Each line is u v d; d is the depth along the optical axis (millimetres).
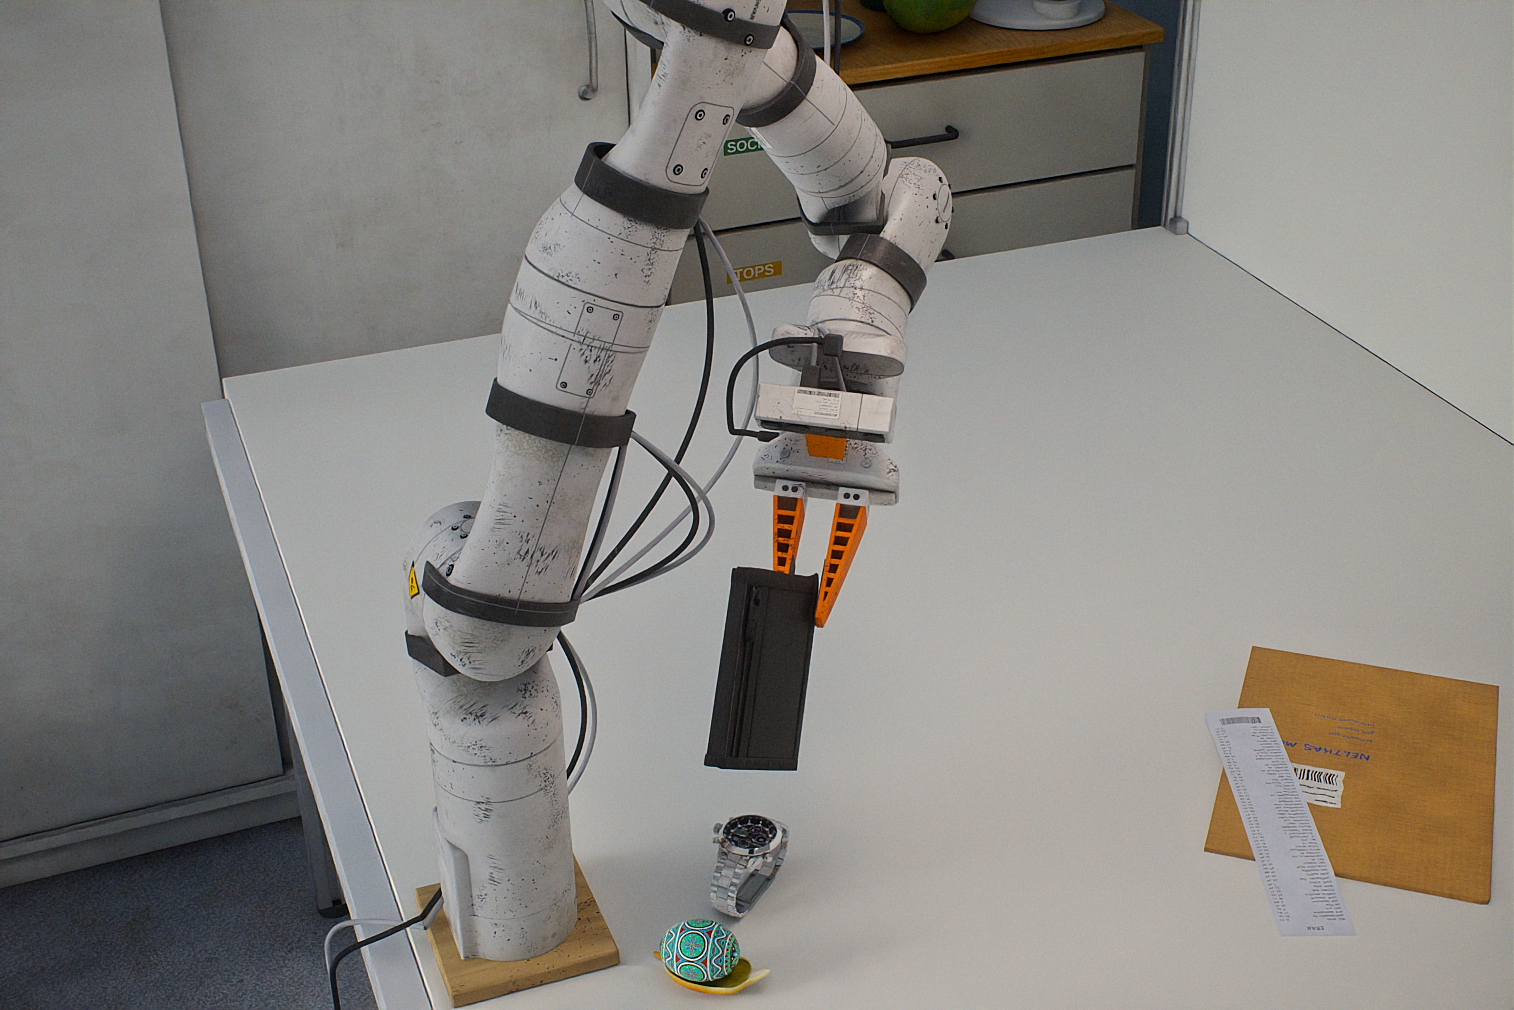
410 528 1999
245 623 2655
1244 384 2259
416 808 1605
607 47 2510
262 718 2730
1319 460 2099
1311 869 1519
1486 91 2061
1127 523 1989
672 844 1562
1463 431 2152
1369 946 1450
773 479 1356
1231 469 2084
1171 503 2023
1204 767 1639
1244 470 2082
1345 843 1545
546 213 1224
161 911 2662
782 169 1359
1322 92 2323
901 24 2905
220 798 2750
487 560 1257
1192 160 2614
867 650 1796
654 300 1226
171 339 2440
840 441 1326
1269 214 2471
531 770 1356
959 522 1995
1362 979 1420
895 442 2147
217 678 2676
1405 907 1486
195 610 2618
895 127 2870
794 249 2899
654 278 1217
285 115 2396
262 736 2743
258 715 2726
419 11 2400
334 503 2045
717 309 2460
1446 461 2093
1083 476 2075
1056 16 2948
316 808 2555
